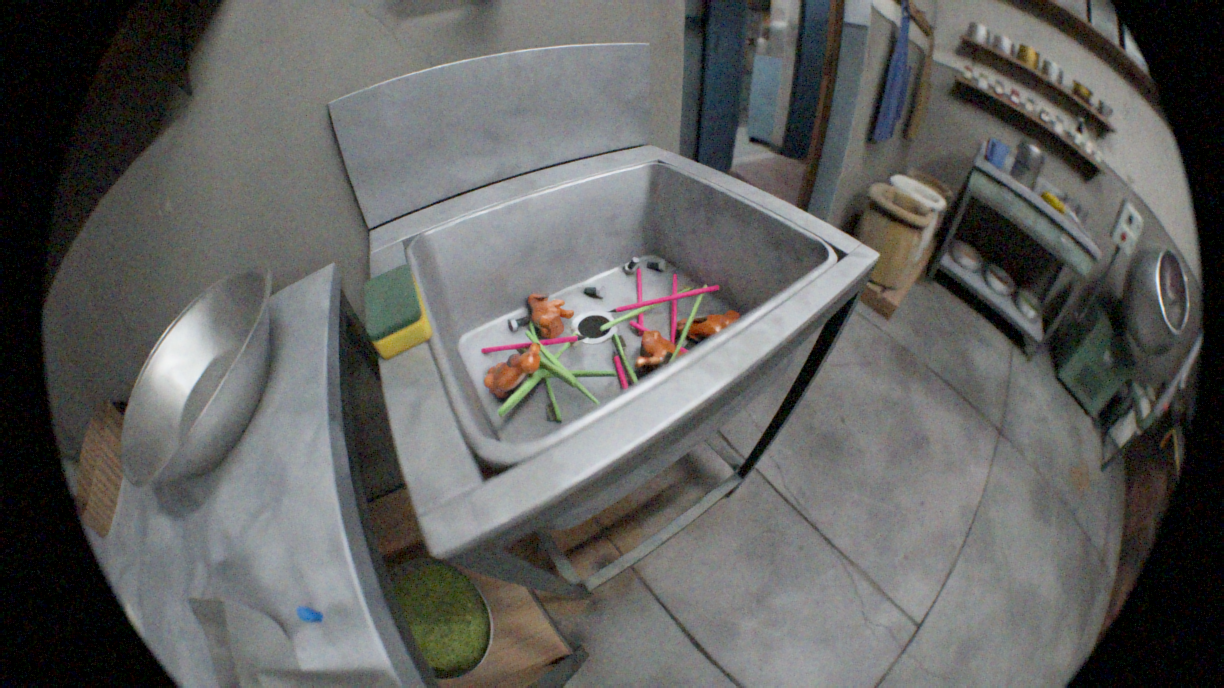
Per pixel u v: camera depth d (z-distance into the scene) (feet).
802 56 8.006
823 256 1.219
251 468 0.570
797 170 9.508
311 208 1.179
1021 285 4.506
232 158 0.771
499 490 0.588
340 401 0.879
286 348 0.921
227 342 0.892
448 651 1.391
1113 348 1.736
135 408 0.349
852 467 3.054
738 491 3.021
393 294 0.866
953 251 5.045
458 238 1.427
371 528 0.699
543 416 1.396
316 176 1.121
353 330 1.570
